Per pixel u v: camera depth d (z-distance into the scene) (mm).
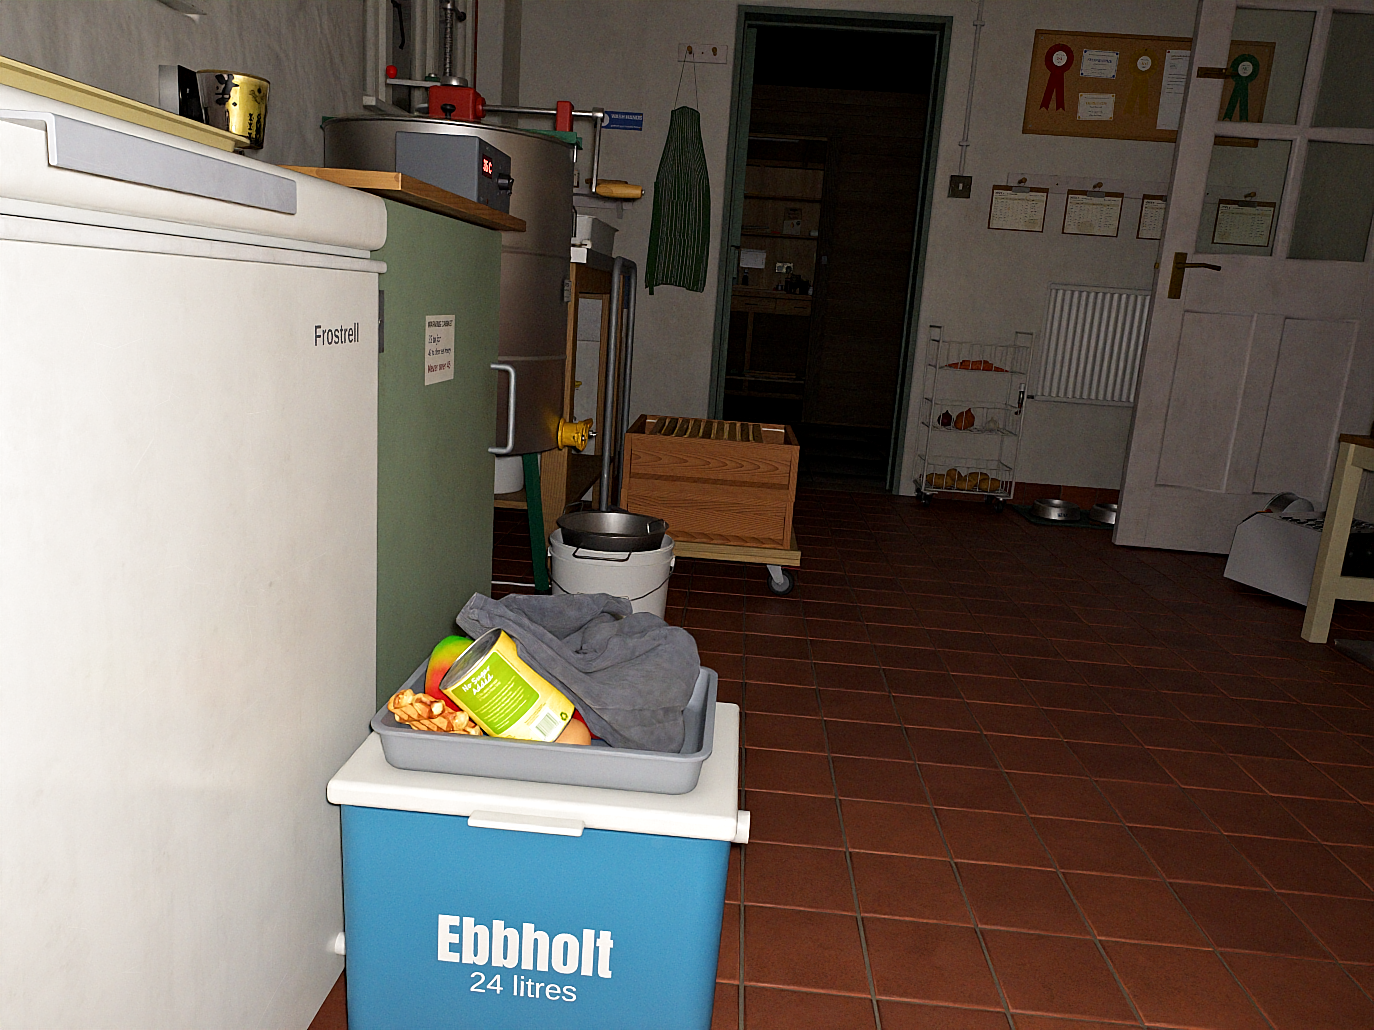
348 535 977
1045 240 4116
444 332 1369
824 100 6370
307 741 918
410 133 1399
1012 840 1511
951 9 3963
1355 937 1324
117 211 595
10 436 512
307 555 886
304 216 817
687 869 878
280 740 860
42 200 532
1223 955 1266
